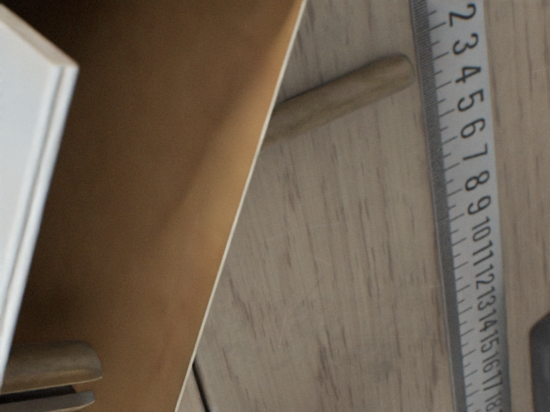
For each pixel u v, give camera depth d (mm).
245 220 379
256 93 179
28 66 90
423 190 407
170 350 200
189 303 195
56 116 89
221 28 187
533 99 408
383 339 435
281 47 174
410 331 439
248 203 376
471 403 475
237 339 403
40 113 88
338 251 403
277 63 175
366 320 426
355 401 445
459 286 437
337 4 353
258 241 386
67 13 228
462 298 441
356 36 362
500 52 391
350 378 437
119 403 214
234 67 184
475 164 410
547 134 420
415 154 397
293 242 393
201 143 192
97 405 220
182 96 196
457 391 467
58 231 232
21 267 94
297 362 421
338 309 417
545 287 461
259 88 179
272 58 176
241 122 183
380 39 367
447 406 471
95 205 220
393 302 428
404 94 382
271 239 388
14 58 92
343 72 367
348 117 376
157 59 202
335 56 362
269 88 177
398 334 437
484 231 428
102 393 219
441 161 402
